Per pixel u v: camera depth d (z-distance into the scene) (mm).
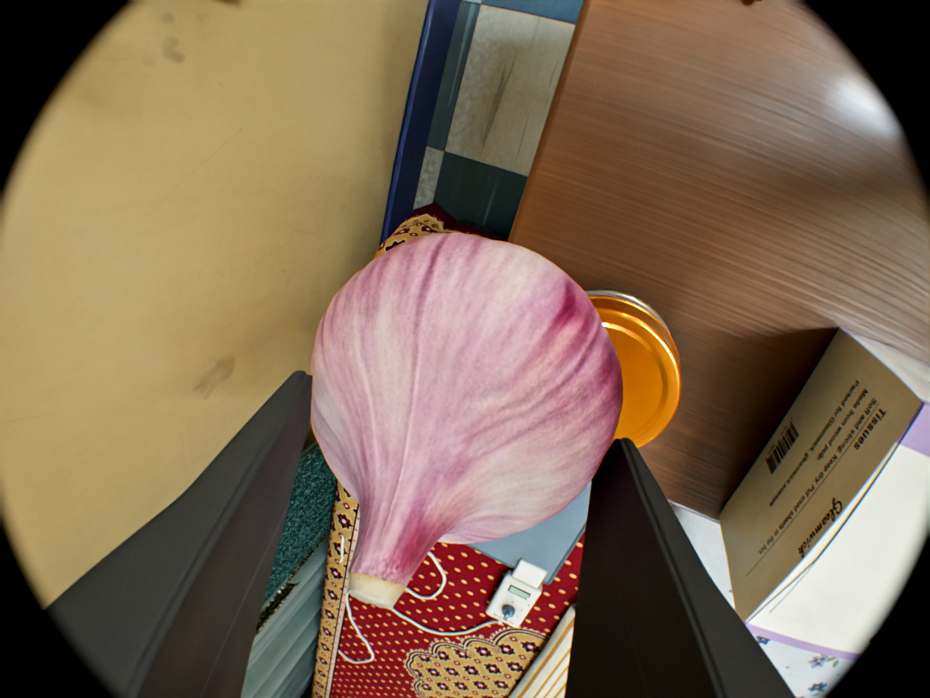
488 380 60
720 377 192
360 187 786
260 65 473
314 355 75
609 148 173
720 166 161
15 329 331
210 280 547
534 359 61
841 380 152
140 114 369
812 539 136
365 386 64
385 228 928
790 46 135
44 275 344
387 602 53
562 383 63
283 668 1139
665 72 155
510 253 68
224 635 52
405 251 70
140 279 448
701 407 200
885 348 153
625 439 77
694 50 148
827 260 159
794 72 138
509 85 828
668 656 52
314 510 868
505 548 721
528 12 763
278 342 743
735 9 137
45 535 422
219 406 660
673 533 61
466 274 64
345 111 655
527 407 62
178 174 440
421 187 973
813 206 154
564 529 661
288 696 1329
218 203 508
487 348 60
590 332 67
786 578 141
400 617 937
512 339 61
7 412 344
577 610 77
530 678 831
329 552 951
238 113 477
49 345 372
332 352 69
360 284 71
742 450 201
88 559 498
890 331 158
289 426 63
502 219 938
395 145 836
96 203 367
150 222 432
